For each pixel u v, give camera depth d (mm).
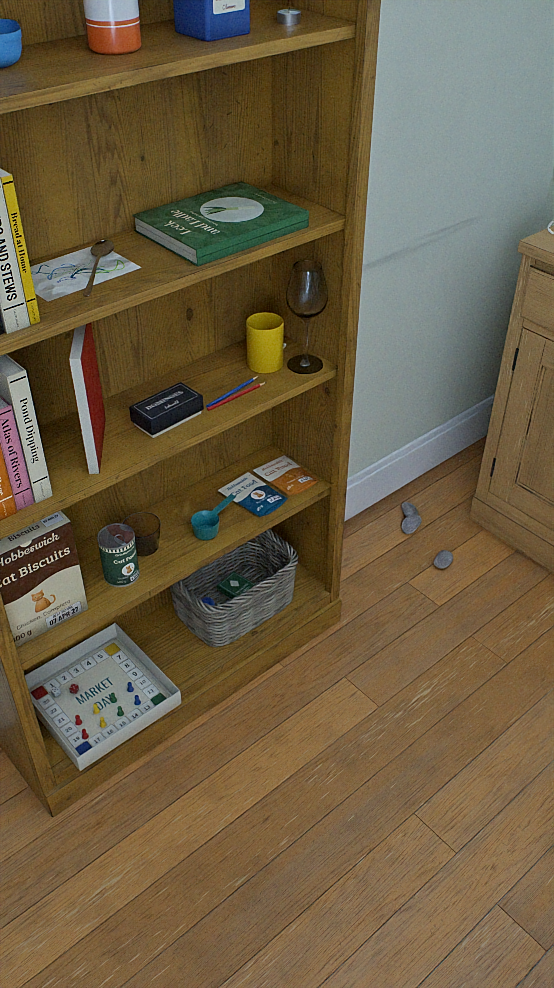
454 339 2532
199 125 1552
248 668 2096
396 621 2292
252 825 1850
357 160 1510
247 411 1688
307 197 1668
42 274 1420
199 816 1865
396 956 1647
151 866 1780
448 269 2339
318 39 1361
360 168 1524
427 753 1986
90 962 1637
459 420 2766
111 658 2037
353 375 1812
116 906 1718
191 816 1865
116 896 1733
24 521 1448
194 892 1739
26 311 1275
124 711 1924
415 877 1765
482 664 2183
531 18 2058
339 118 1519
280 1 1508
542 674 2160
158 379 1772
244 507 1959
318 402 1924
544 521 2389
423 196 2118
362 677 2151
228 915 1705
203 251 1436
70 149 1412
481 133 2146
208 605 1975
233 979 1615
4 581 1540
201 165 1598
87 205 1482
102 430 1605
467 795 1905
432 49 1892
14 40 1156
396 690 2121
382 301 2215
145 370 1753
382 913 1709
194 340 1802
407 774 1945
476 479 2749
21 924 1690
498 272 2511
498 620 2296
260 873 1770
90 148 1434
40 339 1294
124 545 1703
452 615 2309
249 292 1839
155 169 1537
